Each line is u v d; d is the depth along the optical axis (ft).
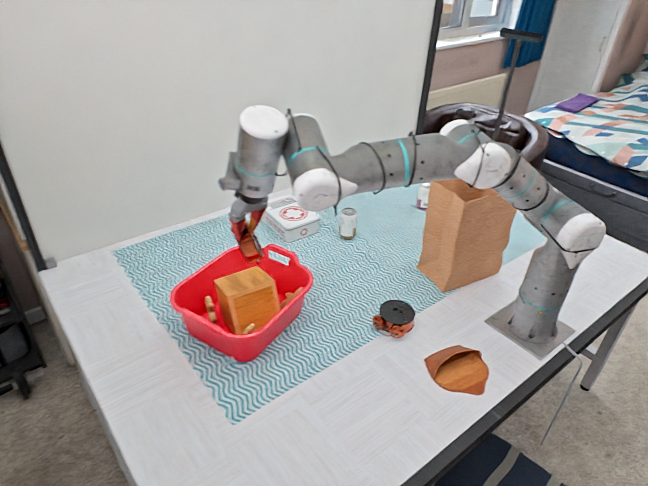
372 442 3.754
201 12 5.167
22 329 7.715
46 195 5.056
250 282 4.423
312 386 4.176
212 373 4.244
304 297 4.717
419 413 3.993
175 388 4.098
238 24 5.489
